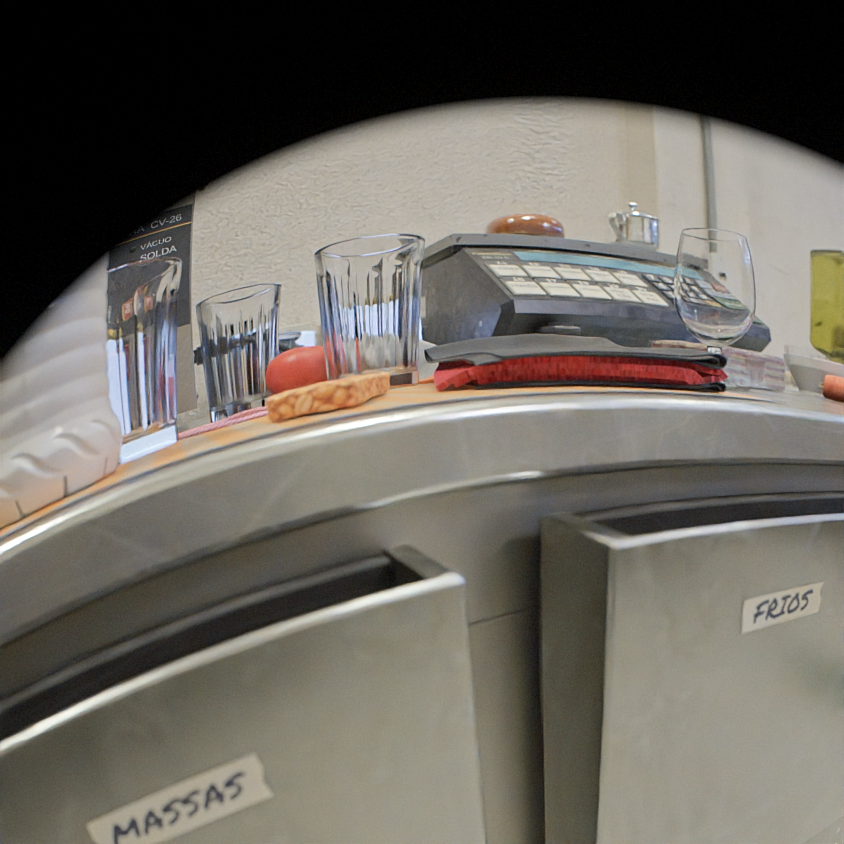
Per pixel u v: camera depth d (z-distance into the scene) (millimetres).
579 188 831
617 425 258
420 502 254
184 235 262
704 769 357
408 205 726
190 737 186
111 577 177
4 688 182
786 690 363
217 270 641
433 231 789
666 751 328
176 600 216
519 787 384
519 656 331
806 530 296
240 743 198
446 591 212
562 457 254
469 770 262
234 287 683
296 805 224
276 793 217
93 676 186
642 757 320
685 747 336
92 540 165
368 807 244
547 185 802
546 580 289
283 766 213
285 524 208
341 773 228
